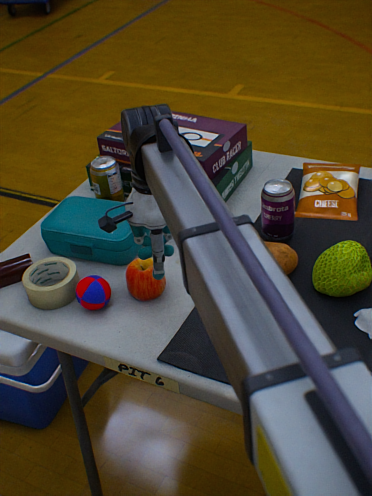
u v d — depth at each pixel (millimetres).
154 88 3887
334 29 4400
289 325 465
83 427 1434
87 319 1149
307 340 451
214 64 4108
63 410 1926
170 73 4062
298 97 3563
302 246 1250
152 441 1801
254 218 1353
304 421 430
